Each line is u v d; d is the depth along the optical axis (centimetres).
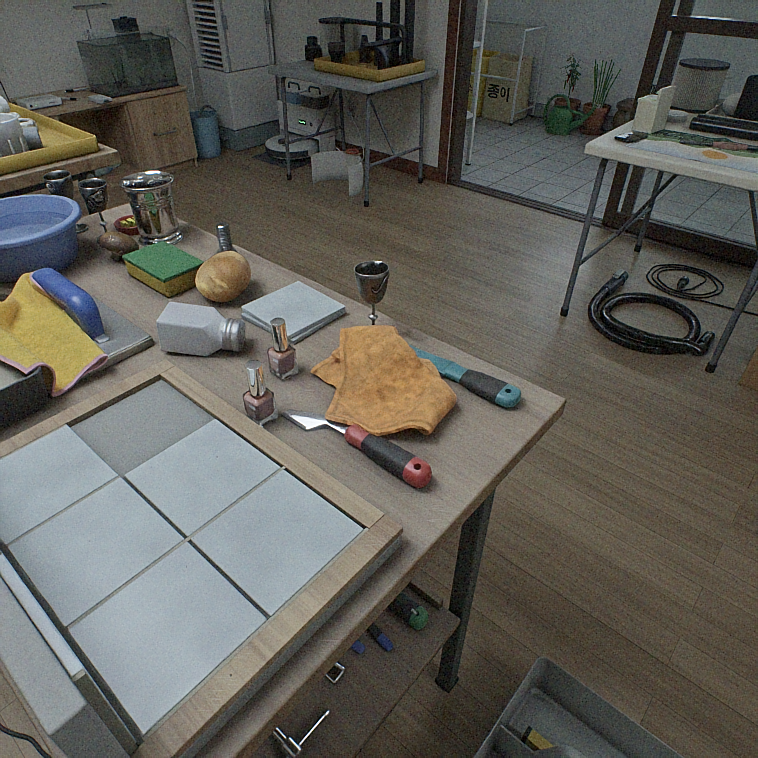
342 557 44.1
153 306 78.0
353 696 79.6
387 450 53.5
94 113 319.3
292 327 71.5
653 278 232.1
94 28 304.5
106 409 58.6
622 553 130.3
